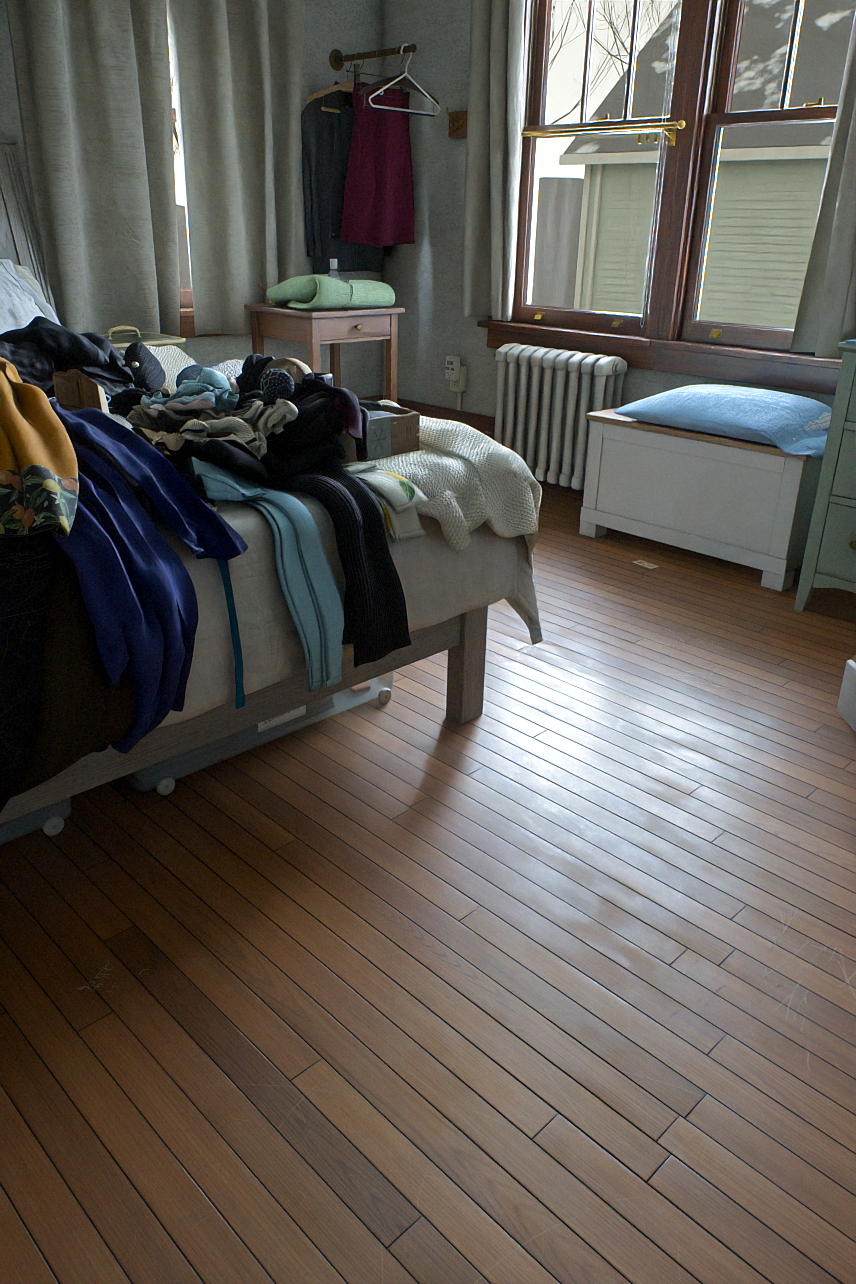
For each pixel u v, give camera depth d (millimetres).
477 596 2007
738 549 3137
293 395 1816
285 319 3728
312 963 1485
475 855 1749
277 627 1637
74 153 3281
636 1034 1368
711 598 3003
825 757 2105
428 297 4420
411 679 2422
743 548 3128
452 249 4238
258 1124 1218
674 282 3492
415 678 2427
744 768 2054
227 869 1695
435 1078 1290
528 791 1952
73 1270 1044
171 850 1743
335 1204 1121
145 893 1630
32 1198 1120
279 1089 1268
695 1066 1318
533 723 2220
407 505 1777
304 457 1740
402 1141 1200
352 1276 1045
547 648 2618
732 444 3037
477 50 3630
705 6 3147
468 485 1921
